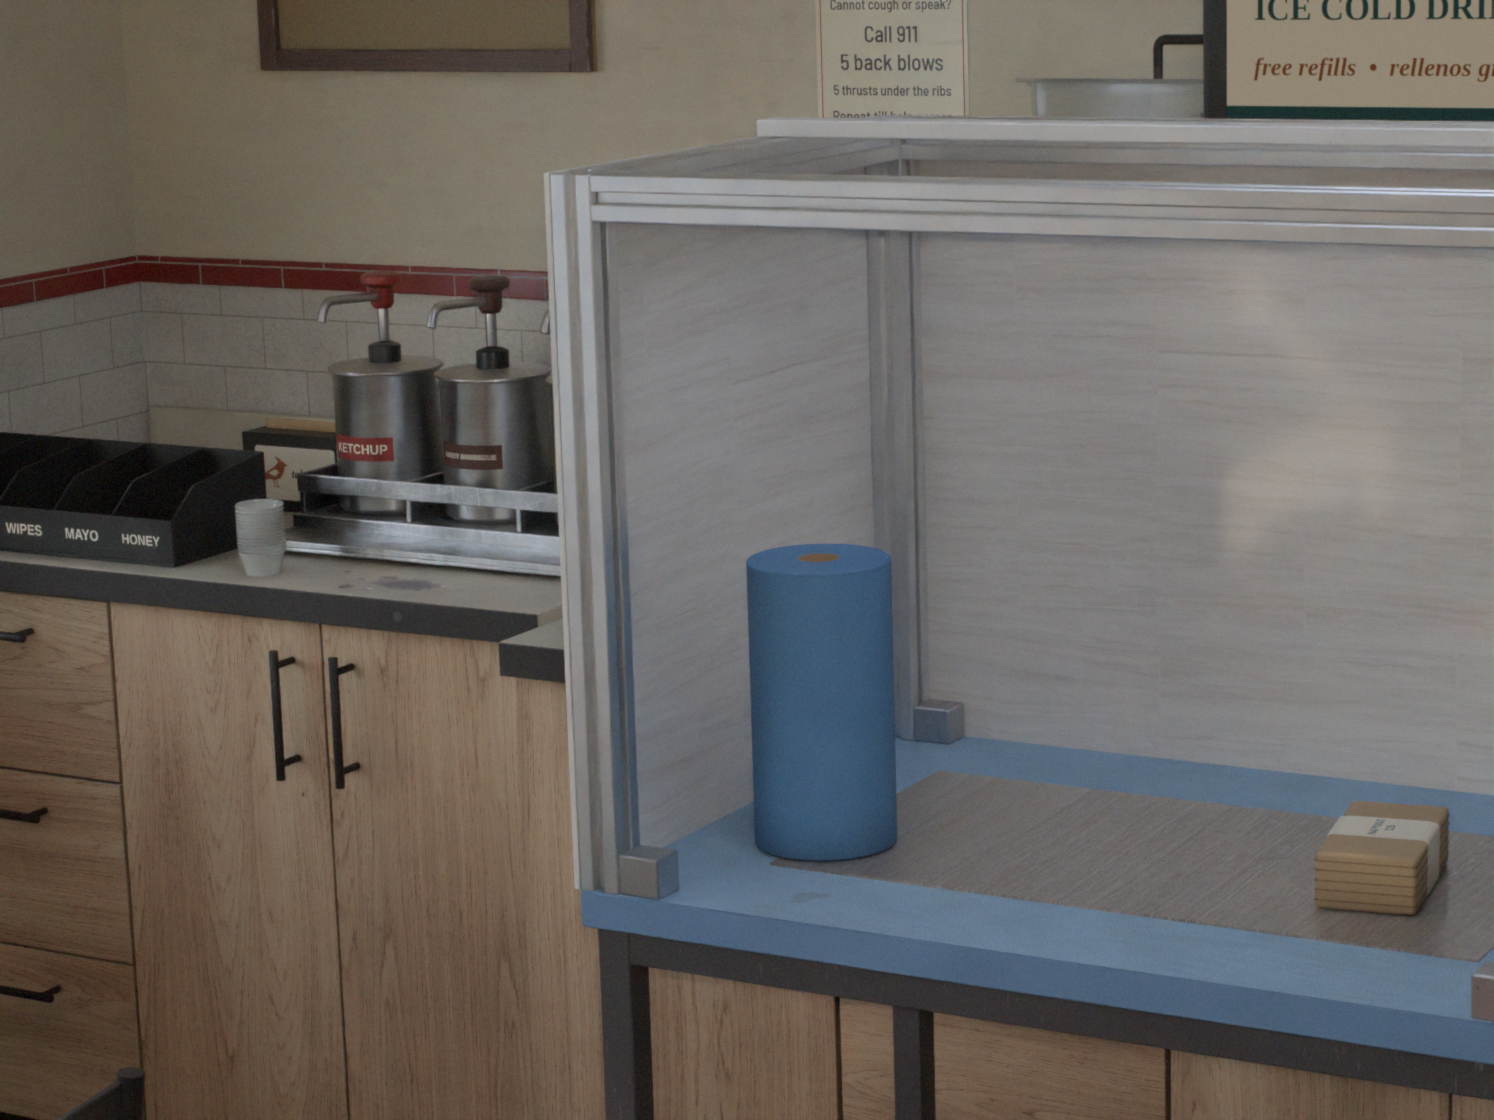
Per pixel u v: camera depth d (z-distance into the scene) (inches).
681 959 115.28
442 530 174.24
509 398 172.69
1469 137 109.79
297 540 175.36
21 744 178.18
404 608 162.27
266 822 170.66
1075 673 131.95
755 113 175.40
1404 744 125.65
